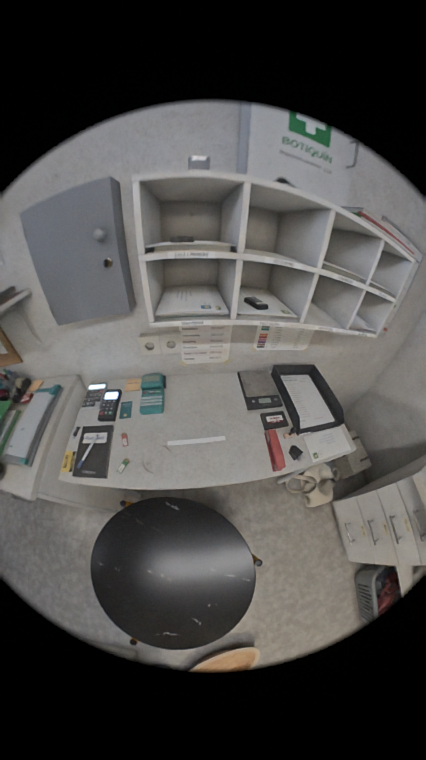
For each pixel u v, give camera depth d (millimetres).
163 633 203
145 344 626
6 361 524
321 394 755
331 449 558
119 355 674
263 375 788
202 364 775
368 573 478
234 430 622
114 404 637
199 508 546
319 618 397
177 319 355
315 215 223
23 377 645
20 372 616
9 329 437
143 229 211
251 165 188
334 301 424
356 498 732
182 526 495
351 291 348
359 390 1163
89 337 581
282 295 439
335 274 282
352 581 537
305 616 436
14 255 258
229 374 822
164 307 364
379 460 1006
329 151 125
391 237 196
